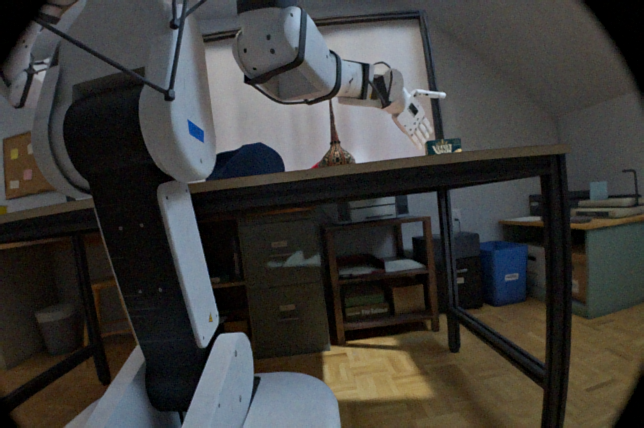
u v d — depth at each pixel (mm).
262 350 1535
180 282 447
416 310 1696
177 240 441
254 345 1632
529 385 1019
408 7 2026
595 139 1793
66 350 1789
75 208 642
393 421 965
